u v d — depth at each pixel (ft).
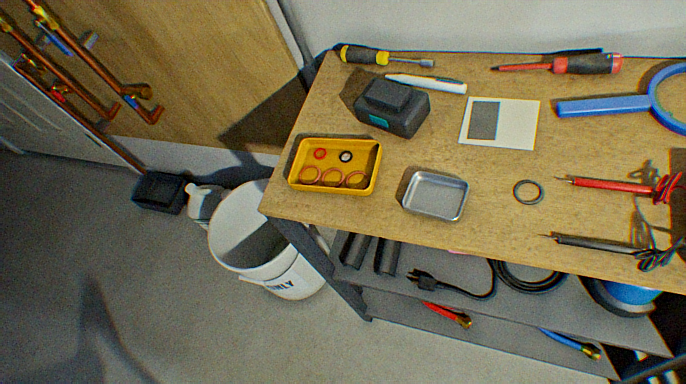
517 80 2.377
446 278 3.102
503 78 2.410
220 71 3.539
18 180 7.615
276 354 4.697
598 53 2.203
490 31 2.442
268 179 4.372
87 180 7.054
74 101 5.011
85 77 4.382
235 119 4.181
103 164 7.078
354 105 2.414
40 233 6.744
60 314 5.815
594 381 3.755
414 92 2.331
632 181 1.919
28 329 5.843
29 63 3.953
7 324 5.997
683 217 1.782
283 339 4.761
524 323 2.818
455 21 2.459
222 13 2.919
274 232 5.205
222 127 4.416
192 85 3.871
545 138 2.151
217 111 4.152
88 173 7.137
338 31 2.816
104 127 5.162
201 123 4.484
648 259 1.733
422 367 4.220
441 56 2.625
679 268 1.692
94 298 5.786
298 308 4.894
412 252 3.273
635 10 2.054
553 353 3.673
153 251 5.903
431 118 2.411
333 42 2.921
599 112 2.106
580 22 2.209
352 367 4.406
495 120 2.273
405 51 2.788
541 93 2.290
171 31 3.267
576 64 2.224
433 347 4.284
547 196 1.998
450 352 4.217
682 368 3.612
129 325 5.413
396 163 2.327
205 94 3.940
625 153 1.994
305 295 4.858
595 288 2.658
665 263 1.665
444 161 2.249
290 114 3.790
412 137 2.383
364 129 2.506
